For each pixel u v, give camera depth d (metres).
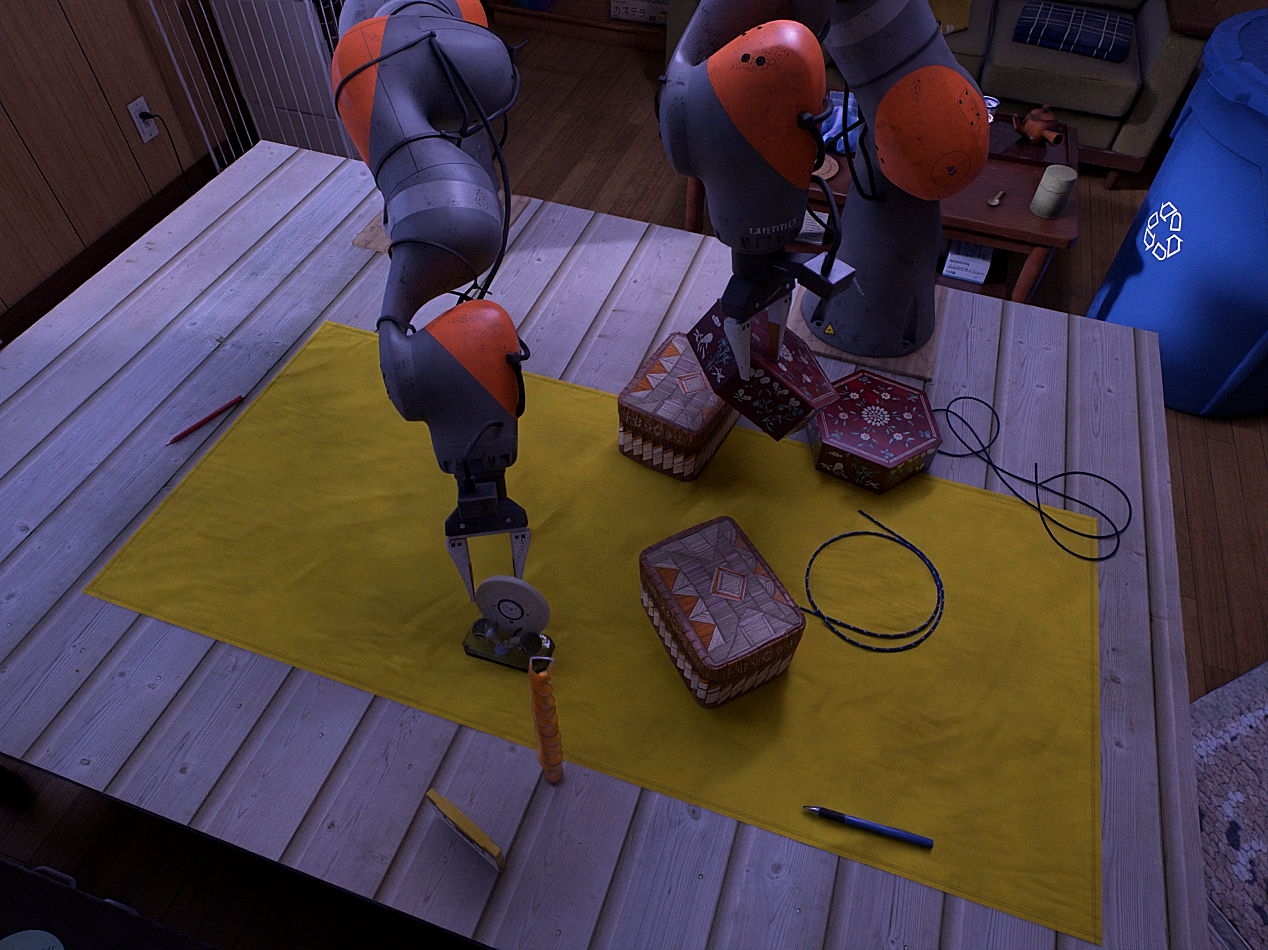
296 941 1.493
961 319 1.531
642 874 0.917
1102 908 0.907
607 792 0.973
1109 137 2.970
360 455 1.288
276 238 1.636
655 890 0.907
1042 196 2.187
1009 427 1.360
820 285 0.848
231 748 0.995
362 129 1.001
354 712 1.027
